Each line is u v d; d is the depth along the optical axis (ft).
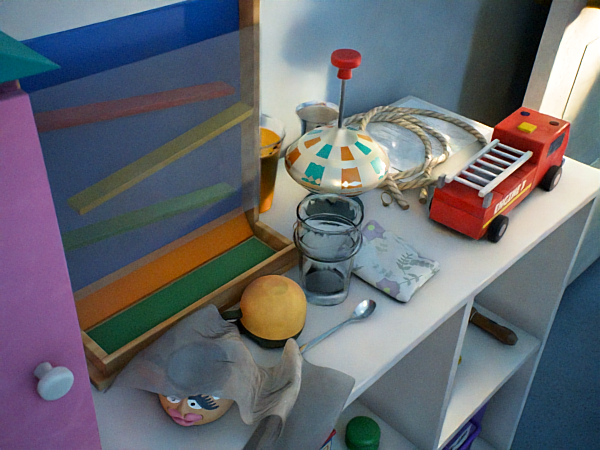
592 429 5.415
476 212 2.940
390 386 3.548
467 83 4.925
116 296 2.569
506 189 3.040
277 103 3.493
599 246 6.849
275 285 2.479
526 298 4.197
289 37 3.343
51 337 1.519
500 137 3.275
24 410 1.562
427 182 3.342
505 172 3.030
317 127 3.368
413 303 2.739
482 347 4.181
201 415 2.139
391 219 3.192
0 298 1.376
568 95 4.362
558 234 3.857
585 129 4.880
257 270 2.694
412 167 3.569
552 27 3.892
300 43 3.421
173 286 2.700
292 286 2.495
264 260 2.742
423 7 4.081
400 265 2.827
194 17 2.321
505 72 5.293
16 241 1.341
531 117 3.353
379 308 2.706
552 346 6.077
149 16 2.192
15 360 1.476
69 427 1.697
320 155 2.934
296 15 3.312
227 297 2.625
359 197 3.328
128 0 2.612
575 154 4.982
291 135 3.697
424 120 3.991
